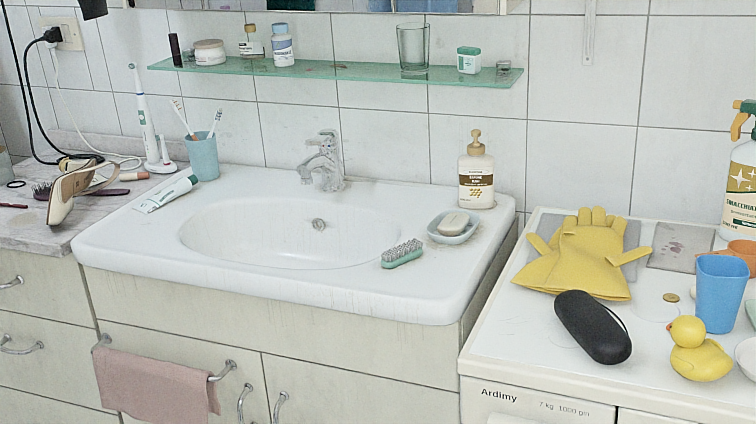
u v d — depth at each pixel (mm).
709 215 1421
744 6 1254
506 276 1255
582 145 1457
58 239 1491
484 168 1455
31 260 1575
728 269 1080
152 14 1714
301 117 1677
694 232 1341
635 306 1151
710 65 1311
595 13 1344
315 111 1656
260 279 1301
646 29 1326
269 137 1734
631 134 1412
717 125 1348
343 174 1698
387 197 1575
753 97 1307
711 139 1362
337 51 1574
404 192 1593
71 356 1663
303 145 1707
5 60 1950
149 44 1753
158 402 1507
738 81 1305
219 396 1529
